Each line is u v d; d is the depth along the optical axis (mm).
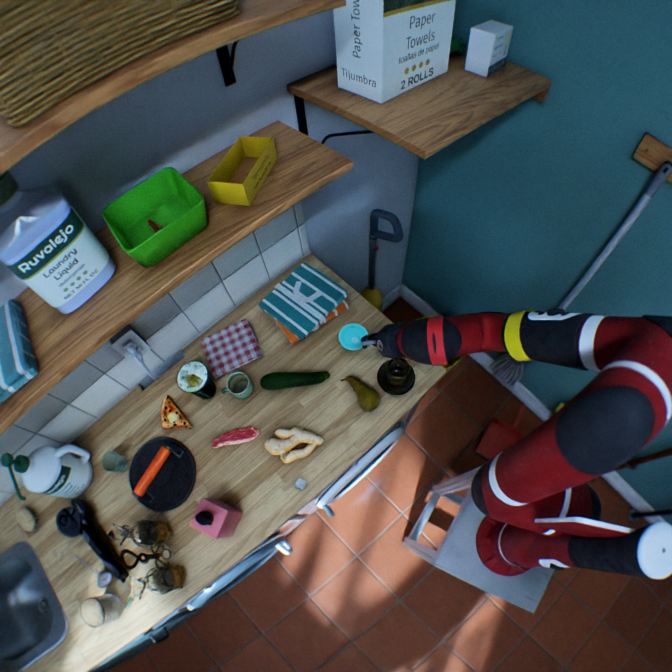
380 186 1345
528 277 1343
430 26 623
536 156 980
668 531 361
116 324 579
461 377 1986
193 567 845
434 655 1329
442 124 651
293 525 1475
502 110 695
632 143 711
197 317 1117
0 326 553
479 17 788
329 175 712
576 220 1010
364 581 1533
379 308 1617
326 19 699
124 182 672
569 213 1015
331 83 757
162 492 940
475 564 868
